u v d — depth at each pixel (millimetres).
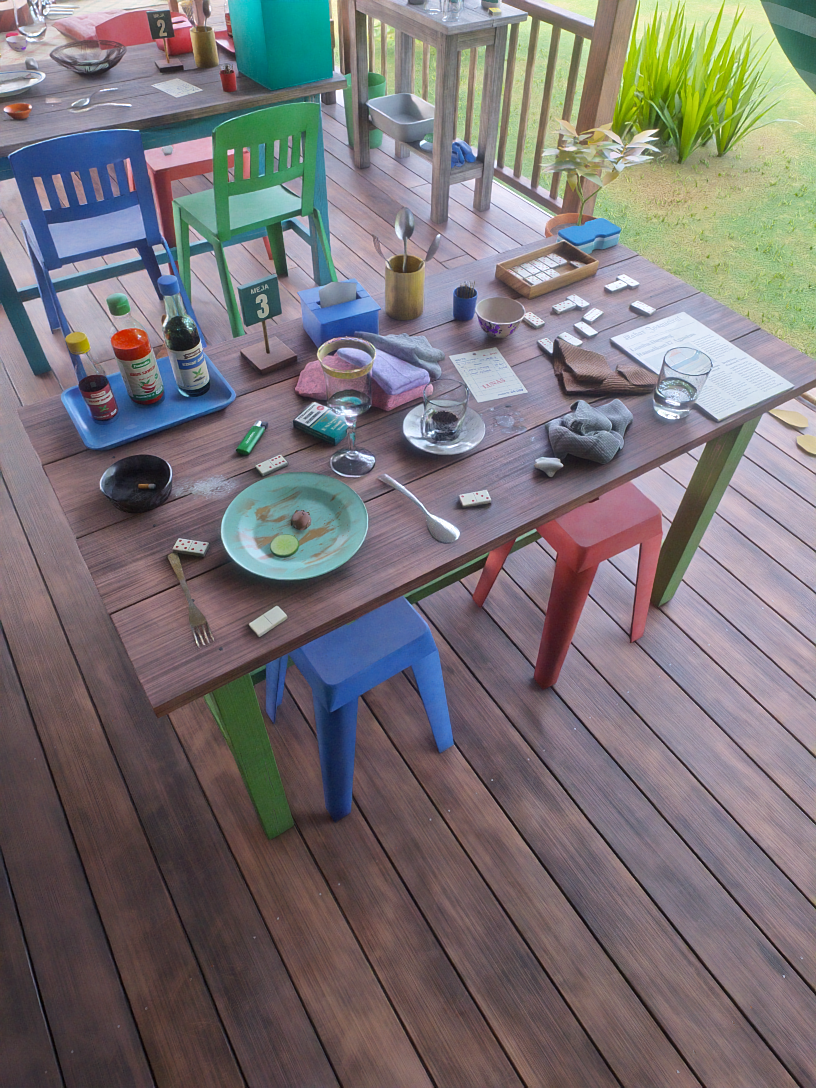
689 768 1648
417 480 1184
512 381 1358
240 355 1401
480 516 1134
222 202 2265
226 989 1354
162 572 1052
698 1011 1342
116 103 2248
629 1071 1282
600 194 3562
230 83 2308
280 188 2603
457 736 1690
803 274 3087
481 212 3420
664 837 1547
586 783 1621
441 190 3224
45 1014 1334
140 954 1389
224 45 2571
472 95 3375
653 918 1443
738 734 1704
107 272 2742
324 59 2373
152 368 1238
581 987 1364
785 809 1590
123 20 2682
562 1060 1290
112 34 2677
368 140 3635
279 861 1503
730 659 1837
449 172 3185
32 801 1578
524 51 4997
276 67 2301
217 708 1101
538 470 1204
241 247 3172
